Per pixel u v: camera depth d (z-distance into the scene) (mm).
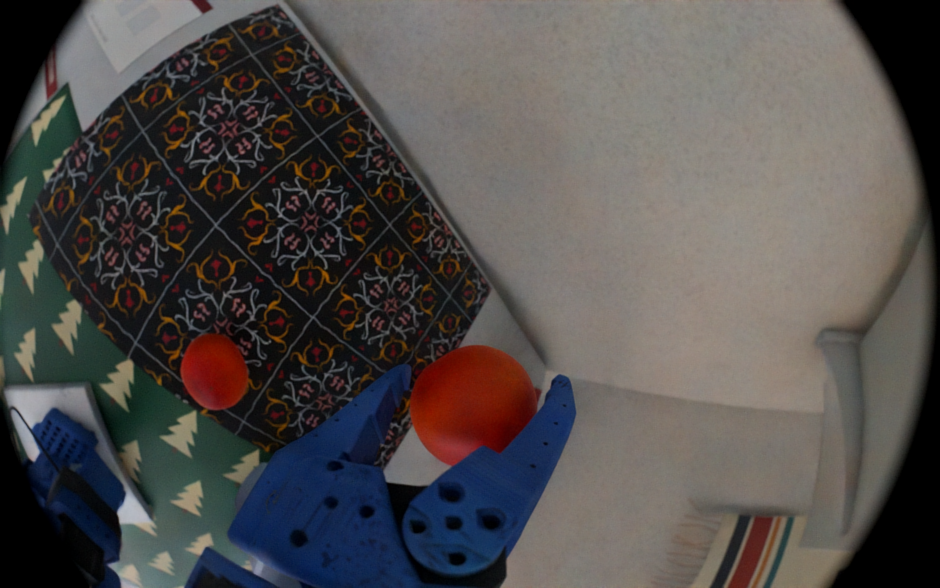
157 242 113
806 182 75
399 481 296
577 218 256
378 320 272
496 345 427
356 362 254
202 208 140
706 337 263
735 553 126
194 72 100
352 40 187
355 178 240
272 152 177
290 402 202
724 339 244
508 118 206
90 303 63
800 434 171
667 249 218
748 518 157
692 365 320
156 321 115
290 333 205
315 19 169
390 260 279
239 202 164
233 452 155
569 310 393
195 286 142
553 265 334
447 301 342
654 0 70
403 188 283
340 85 210
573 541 337
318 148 208
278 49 152
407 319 299
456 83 197
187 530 91
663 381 402
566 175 224
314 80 189
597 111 161
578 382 580
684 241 199
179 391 126
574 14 107
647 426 421
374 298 267
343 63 216
